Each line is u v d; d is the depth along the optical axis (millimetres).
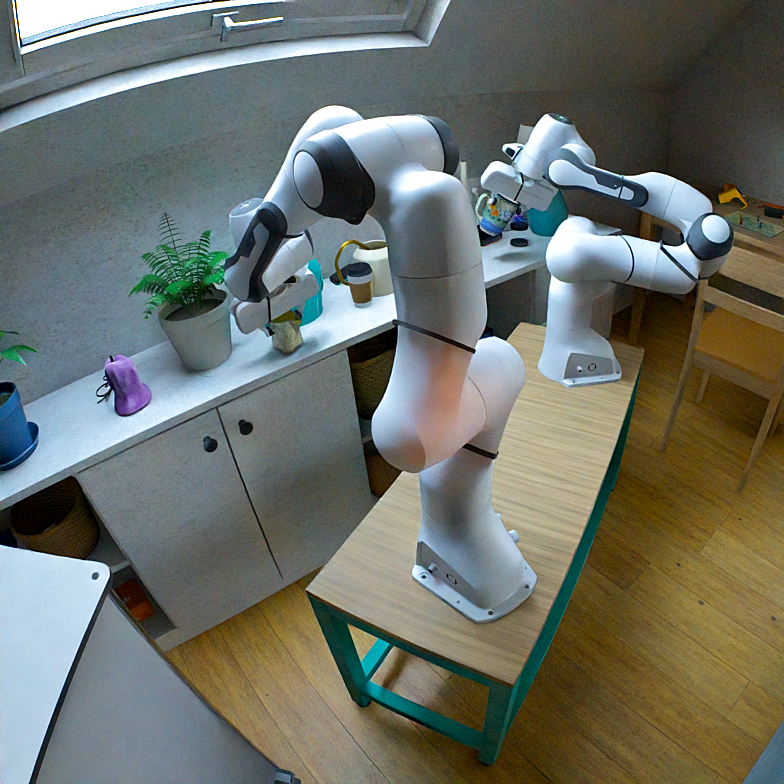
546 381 1307
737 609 1229
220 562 1244
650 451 1832
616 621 1285
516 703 1009
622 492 1683
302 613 1403
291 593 1462
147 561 1100
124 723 484
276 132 1251
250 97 1107
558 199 1635
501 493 1009
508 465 1072
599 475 1021
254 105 1140
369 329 1242
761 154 2043
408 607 813
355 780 986
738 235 1694
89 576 497
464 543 786
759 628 1157
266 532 1302
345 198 551
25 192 913
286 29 1044
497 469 1065
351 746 1063
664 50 1826
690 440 1854
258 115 1180
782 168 1979
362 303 1323
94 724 429
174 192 1158
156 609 1312
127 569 1432
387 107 1413
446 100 1522
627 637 1236
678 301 2822
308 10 1032
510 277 1478
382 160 553
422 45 1244
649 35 1663
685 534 1494
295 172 565
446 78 1428
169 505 1084
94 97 837
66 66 790
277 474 1247
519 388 733
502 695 718
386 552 912
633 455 1826
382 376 1405
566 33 1458
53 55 742
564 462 1063
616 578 1404
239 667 1253
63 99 811
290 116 1249
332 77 1194
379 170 552
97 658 468
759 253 1688
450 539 788
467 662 720
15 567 500
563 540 897
